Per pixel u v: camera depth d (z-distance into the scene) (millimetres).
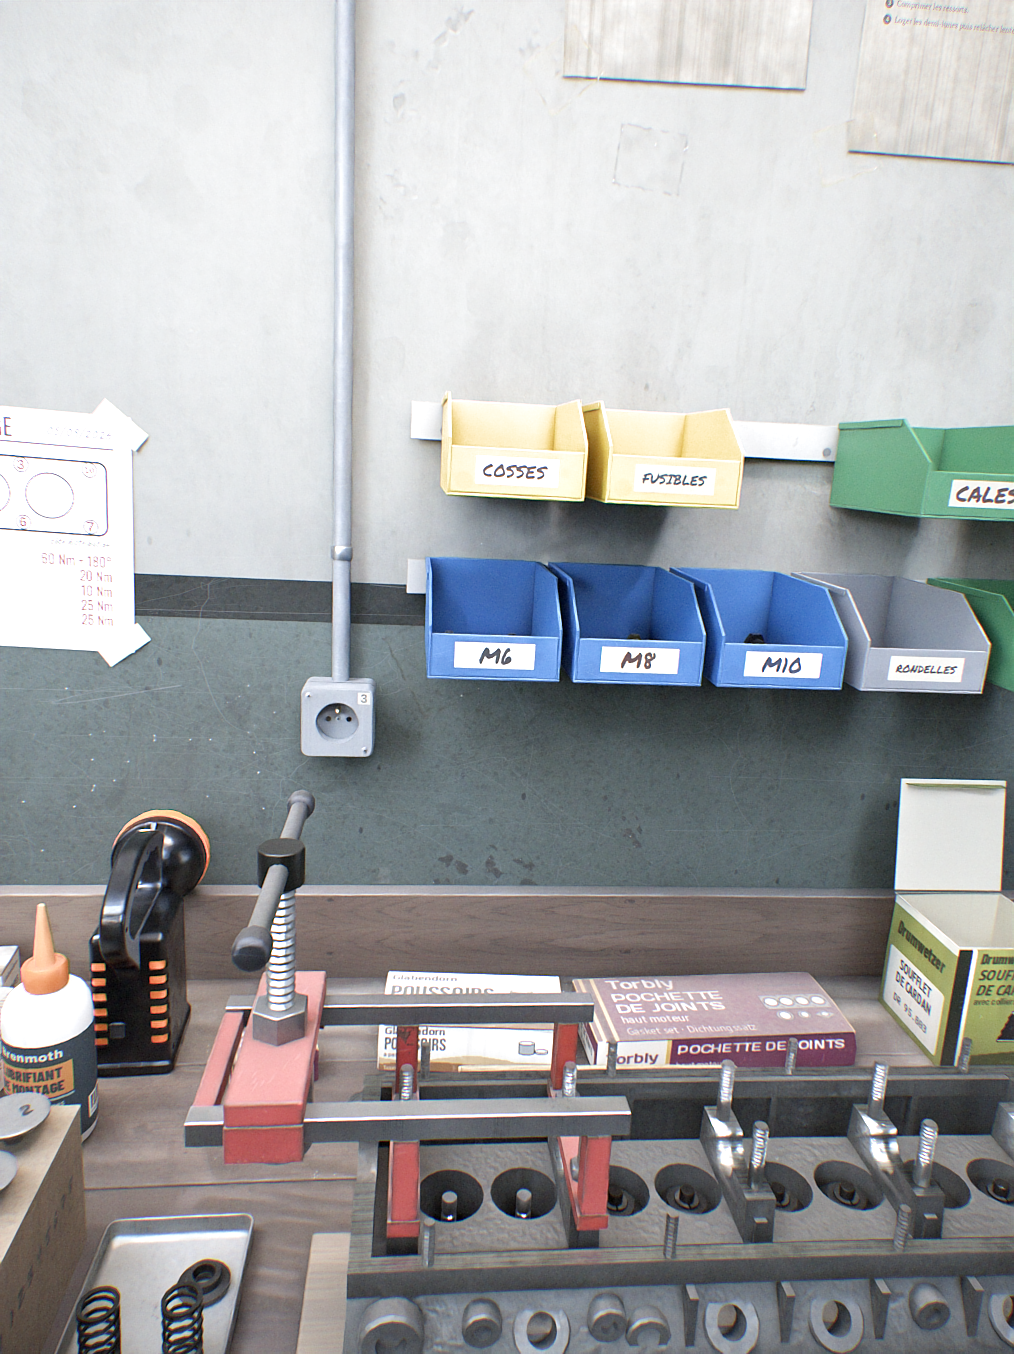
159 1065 769
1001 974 817
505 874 949
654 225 822
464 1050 788
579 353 840
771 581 892
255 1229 624
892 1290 442
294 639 873
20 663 853
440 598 864
